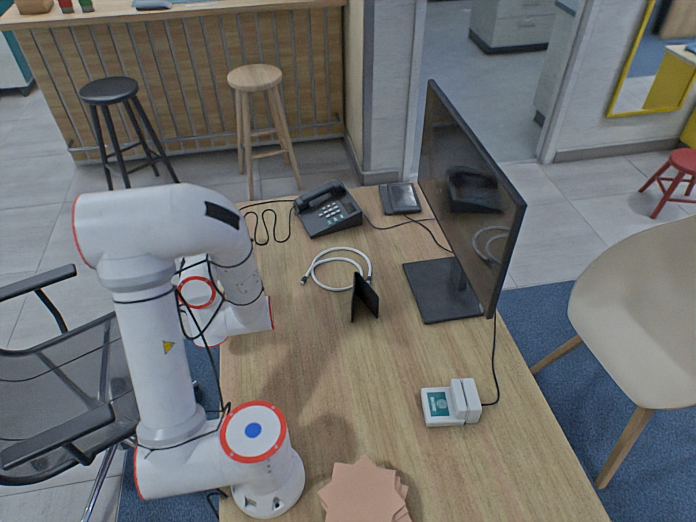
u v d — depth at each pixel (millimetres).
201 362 2089
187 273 1022
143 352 766
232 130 3213
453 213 1155
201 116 3110
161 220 709
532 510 942
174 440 800
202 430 841
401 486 935
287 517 940
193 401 840
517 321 2221
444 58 4431
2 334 2218
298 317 1301
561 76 2799
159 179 3100
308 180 3063
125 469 1761
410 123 2759
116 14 2505
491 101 3800
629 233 2646
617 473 1720
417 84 2605
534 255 2534
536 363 2056
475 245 1049
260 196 2950
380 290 1366
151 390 784
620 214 2765
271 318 1086
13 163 3268
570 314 1664
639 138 3149
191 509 1658
